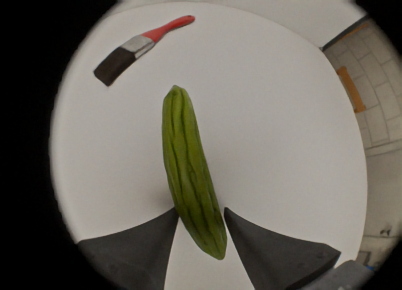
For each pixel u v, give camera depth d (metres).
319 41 0.398
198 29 0.163
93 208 0.063
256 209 0.138
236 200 0.132
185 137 0.092
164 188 0.107
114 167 0.088
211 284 0.093
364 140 0.734
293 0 0.194
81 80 0.066
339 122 0.283
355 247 0.279
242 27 0.213
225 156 0.137
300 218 0.161
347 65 0.695
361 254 0.516
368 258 0.383
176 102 0.094
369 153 0.687
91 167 0.073
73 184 0.053
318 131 0.218
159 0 0.134
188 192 0.081
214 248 0.085
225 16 0.206
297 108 0.204
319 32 0.336
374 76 0.482
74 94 0.060
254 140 0.155
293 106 0.200
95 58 0.076
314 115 0.224
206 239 0.082
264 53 0.209
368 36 0.324
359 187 0.300
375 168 0.632
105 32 0.078
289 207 0.156
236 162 0.140
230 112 0.150
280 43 0.256
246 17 0.241
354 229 0.263
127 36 0.105
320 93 0.266
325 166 0.208
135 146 0.102
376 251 0.363
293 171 0.170
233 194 0.132
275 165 0.160
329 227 0.191
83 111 0.072
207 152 0.130
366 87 0.599
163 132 0.089
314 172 0.190
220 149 0.136
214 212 0.092
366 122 0.689
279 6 0.235
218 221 0.092
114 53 0.083
